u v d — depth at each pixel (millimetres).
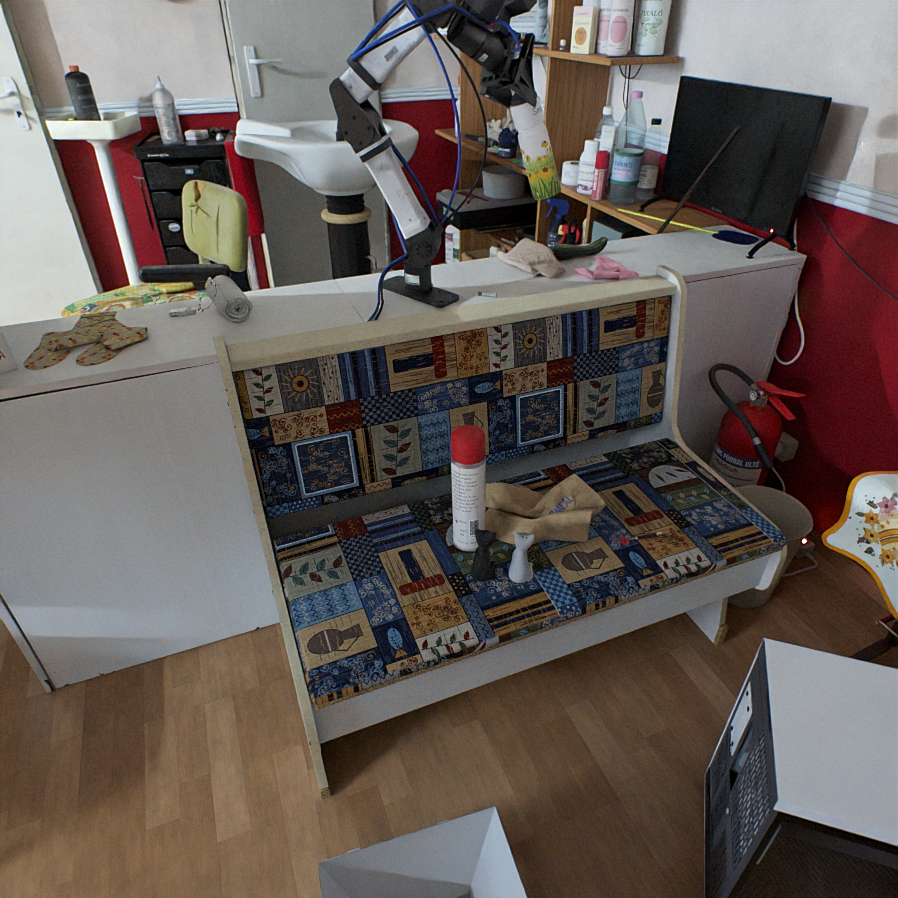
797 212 1640
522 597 1190
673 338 1538
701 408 1885
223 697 1530
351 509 1557
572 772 1381
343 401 1296
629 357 1519
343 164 2252
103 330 1327
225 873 1224
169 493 1377
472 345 1356
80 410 1211
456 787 1356
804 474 1924
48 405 1184
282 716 1489
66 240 2901
